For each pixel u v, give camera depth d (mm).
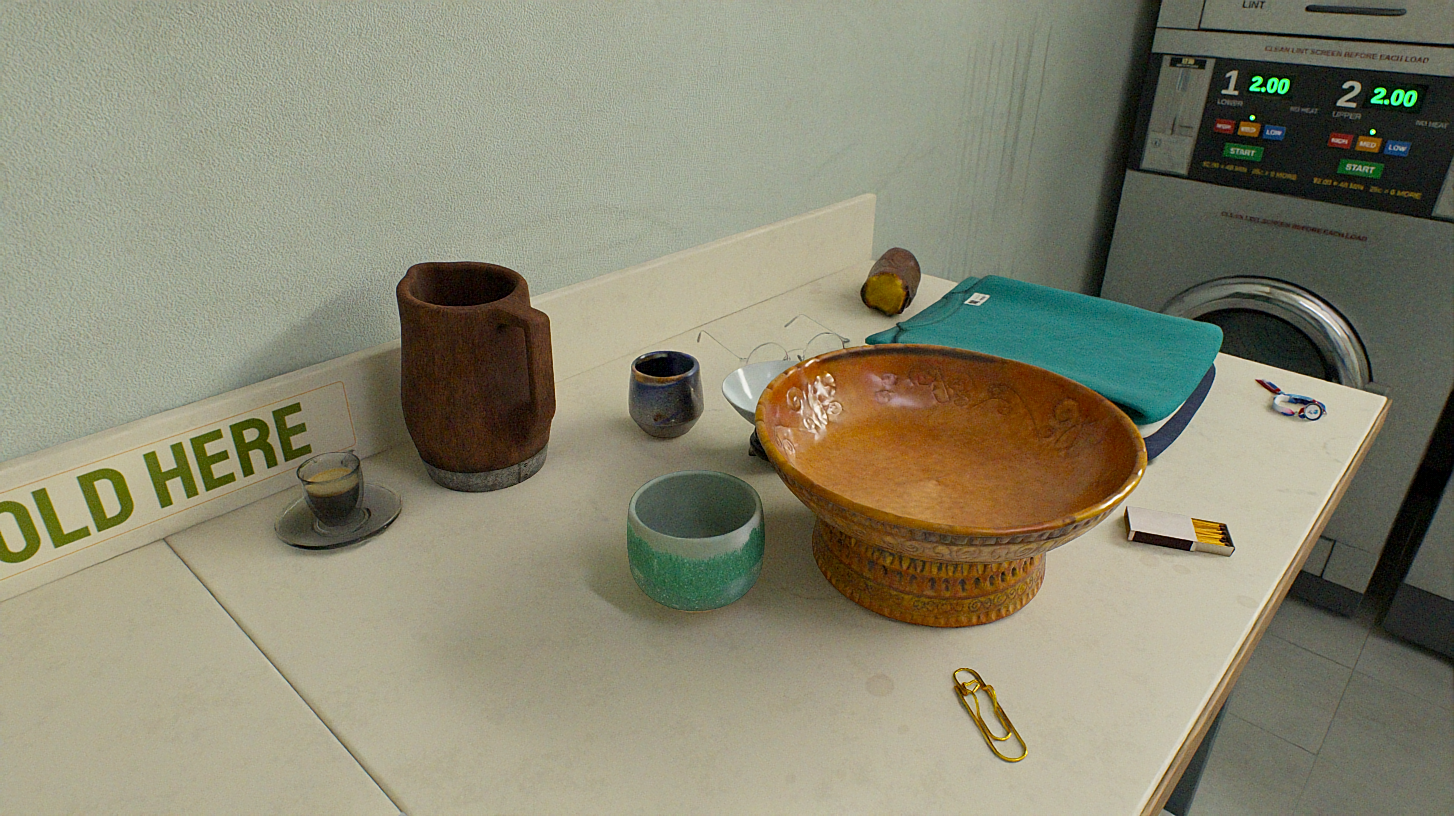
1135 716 565
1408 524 2326
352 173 761
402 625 636
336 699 573
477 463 766
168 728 551
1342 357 1751
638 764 530
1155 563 705
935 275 1585
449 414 741
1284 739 1693
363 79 743
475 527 742
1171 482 812
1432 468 2414
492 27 812
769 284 1207
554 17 856
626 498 783
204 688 581
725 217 1128
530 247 923
